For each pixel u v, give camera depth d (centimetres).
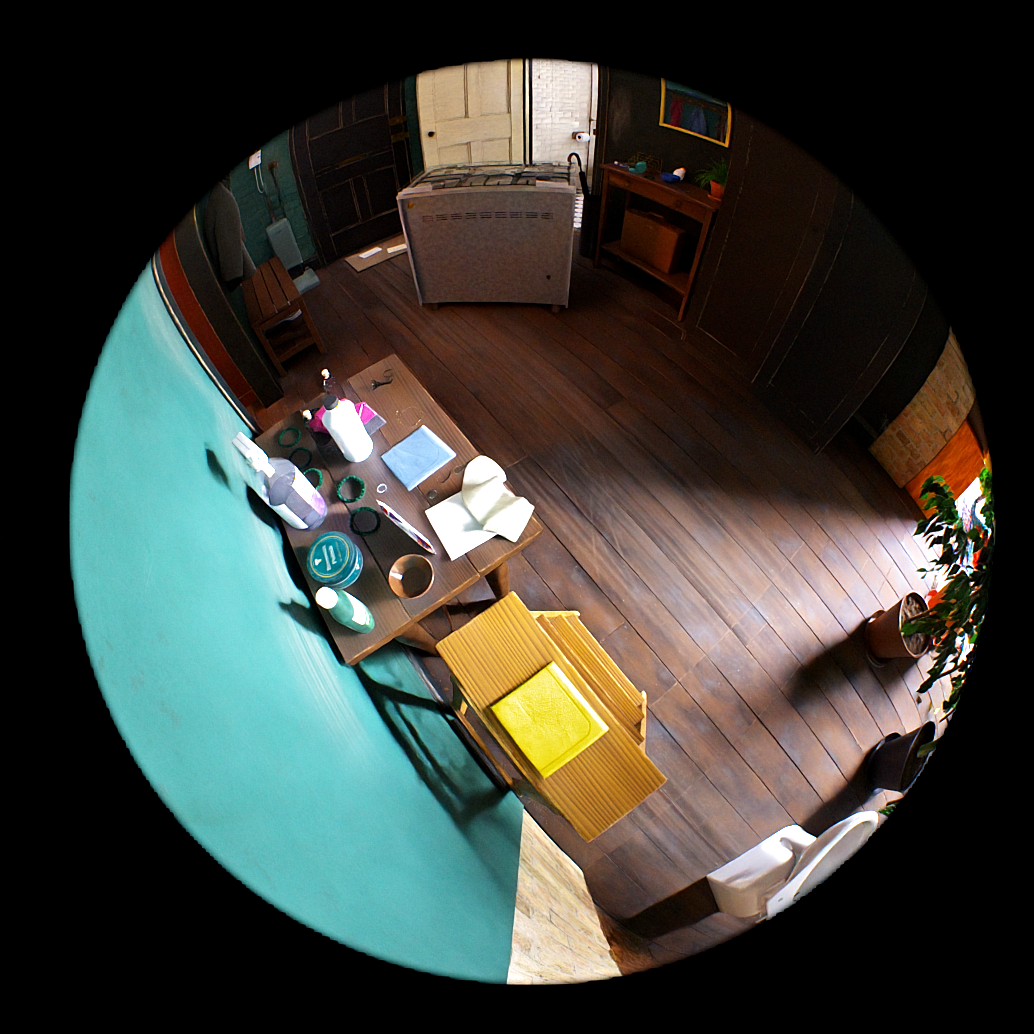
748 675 129.2
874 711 116.2
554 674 61.7
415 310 222.6
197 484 44.9
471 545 71.6
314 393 192.2
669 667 132.1
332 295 238.9
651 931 82.9
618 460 170.8
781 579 145.7
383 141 194.6
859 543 152.5
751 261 138.6
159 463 34.9
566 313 218.4
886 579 143.6
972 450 102.1
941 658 62.6
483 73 139.2
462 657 63.4
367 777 43.0
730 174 110.6
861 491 165.4
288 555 71.6
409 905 25.7
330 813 29.7
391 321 218.2
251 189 156.5
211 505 47.0
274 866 16.1
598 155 194.6
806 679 126.7
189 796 13.7
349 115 146.9
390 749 57.1
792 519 158.0
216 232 101.2
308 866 19.8
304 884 17.0
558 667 62.5
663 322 217.1
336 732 44.7
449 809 58.6
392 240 275.3
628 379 193.1
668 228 185.4
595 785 53.9
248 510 62.0
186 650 25.5
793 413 170.9
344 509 75.6
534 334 208.9
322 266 263.9
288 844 20.2
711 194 149.1
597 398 186.8
